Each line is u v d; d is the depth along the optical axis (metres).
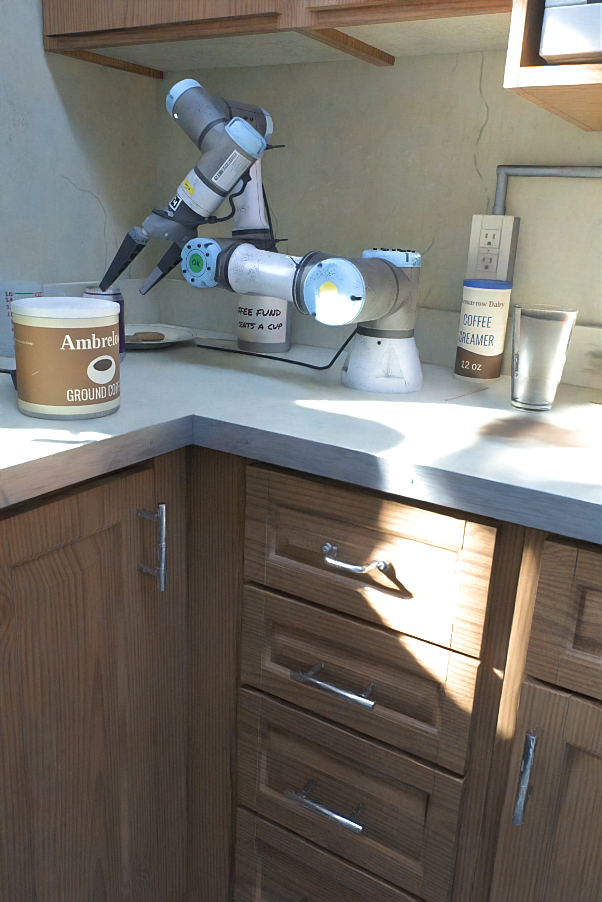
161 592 1.065
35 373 0.905
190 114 1.111
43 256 1.462
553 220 1.266
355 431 0.941
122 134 1.569
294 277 1.069
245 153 1.094
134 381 1.148
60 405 0.913
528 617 0.843
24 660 0.856
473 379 1.268
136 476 0.943
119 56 1.465
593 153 1.212
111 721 1.005
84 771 0.972
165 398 1.055
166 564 0.958
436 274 1.392
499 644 0.869
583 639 0.801
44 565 0.852
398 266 1.119
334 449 0.878
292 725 1.040
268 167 1.525
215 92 1.550
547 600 0.806
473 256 1.304
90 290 1.221
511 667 0.868
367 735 0.990
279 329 1.432
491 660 0.879
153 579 1.044
